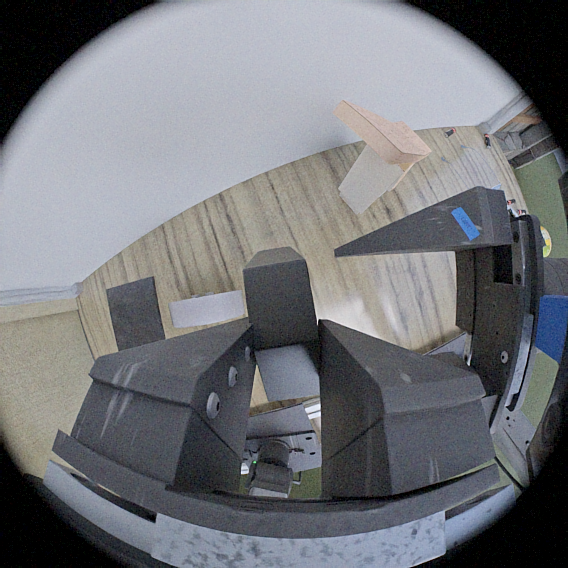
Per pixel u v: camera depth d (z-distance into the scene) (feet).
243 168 1.243
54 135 0.345
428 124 1.150
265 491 0.855
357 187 1.122
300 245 1.396
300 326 0.320
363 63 0.565
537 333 0.182
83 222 0.921
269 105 0.765
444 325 1.321
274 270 0.336
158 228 1.494
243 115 0.782
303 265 0.335
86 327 1.654
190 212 1.459
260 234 1.418
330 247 1.377
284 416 1.362
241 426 0.243
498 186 1.078
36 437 1.244
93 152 0.555
